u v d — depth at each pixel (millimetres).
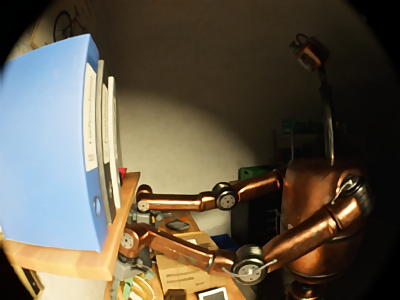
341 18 1081
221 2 1152
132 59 1605
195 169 2415
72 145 221
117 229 325
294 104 2468
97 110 323
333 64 1894
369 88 2324
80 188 227
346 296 1092
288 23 1352
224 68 1900
